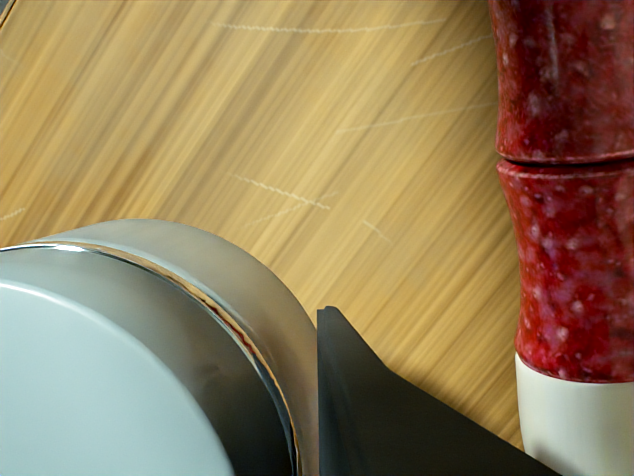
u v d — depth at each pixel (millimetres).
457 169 191
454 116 188
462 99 187
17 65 192
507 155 165
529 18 154
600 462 169
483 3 181
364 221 196
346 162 192
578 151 154
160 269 118
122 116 193
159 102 192
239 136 193
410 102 188
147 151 195
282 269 200
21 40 190
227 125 192
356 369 98
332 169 193
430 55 185
